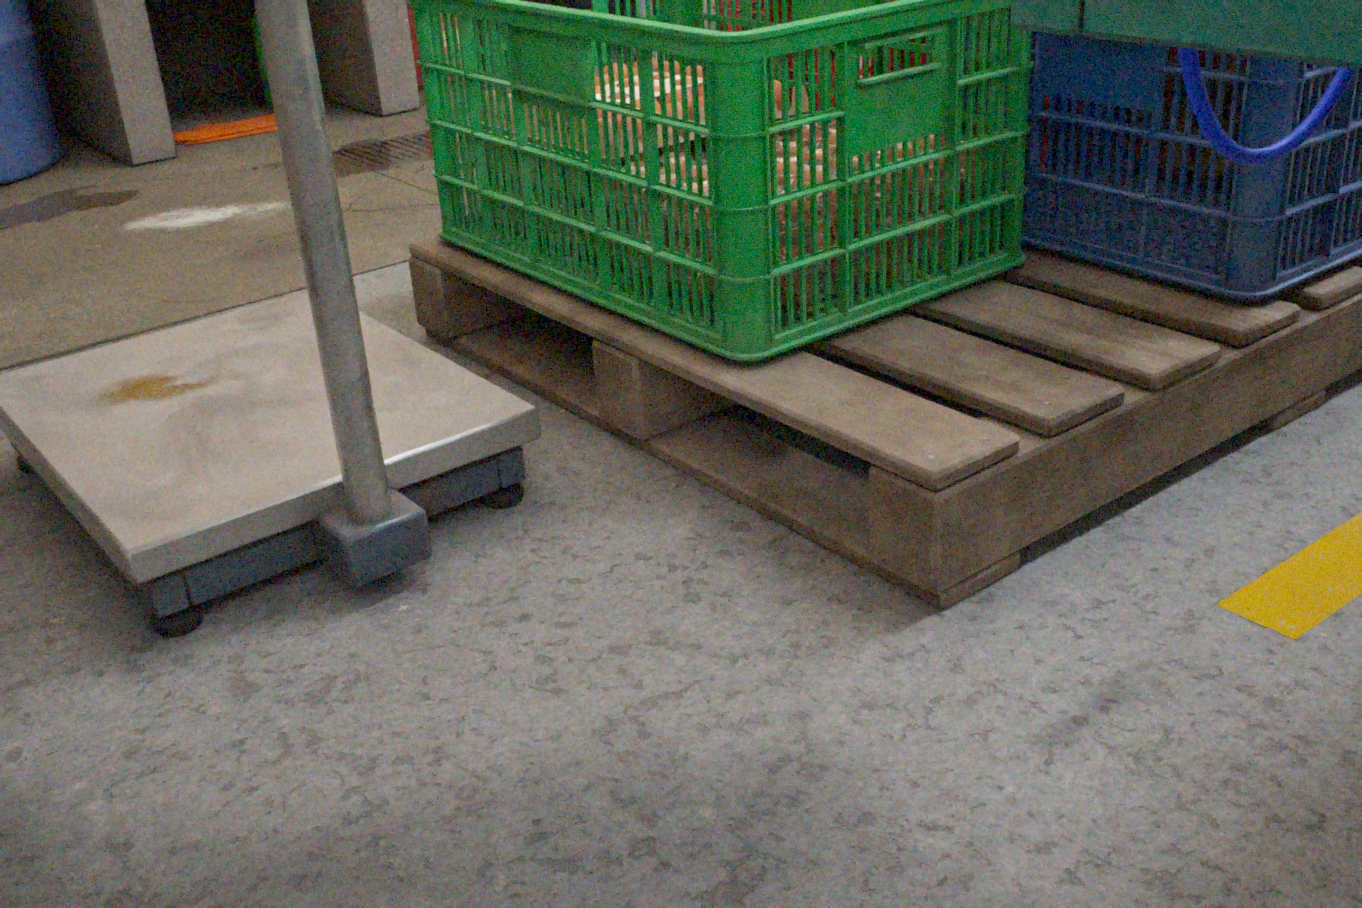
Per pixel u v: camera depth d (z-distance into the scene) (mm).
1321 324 1421
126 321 1923
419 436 1298
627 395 1442
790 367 1323
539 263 1573
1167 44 547
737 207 1259
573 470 1444
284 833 966
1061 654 1103
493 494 1377
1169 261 1453
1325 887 866
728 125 1229
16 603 1267
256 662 1158
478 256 1687
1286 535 1246
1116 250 1499
